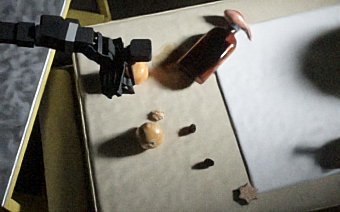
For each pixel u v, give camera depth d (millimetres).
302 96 1318
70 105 1429
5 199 1213
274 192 1211
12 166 1241
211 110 1308
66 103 1419
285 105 1308
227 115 1301
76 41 991
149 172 1239
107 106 1320
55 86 1429
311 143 1261
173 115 1304
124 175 1238
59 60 1807
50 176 1323
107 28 1426
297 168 1234
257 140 1267
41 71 1356
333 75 1343
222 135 1277
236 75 1349
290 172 1230
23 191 1672
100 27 1429
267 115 1296
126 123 1298
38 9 1444
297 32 1403
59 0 1456
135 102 1323
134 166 1247
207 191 1215
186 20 1431
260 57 1371
